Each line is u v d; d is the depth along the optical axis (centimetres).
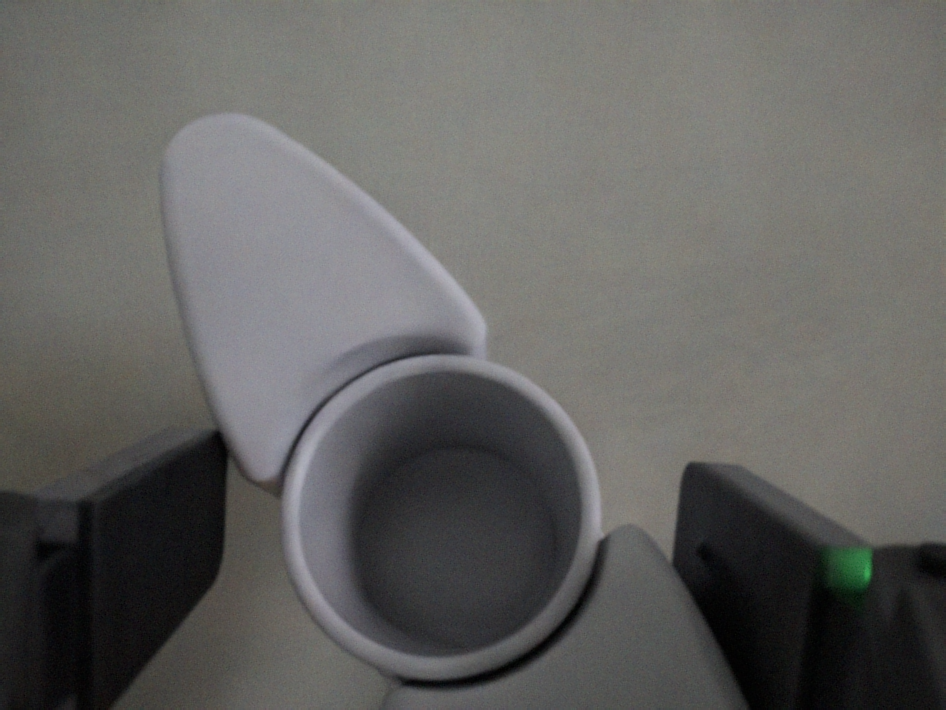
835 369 28.9
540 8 17.4
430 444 14.1
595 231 21.1
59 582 5.8
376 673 26.0
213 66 15.2
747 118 21.4
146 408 18.0
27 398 16.7
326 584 10.0
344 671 25.3
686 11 19.0
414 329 9.9
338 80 16.3
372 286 9.6
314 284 9.4
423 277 9.8
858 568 6.4
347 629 9.0
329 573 10.6
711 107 20.8
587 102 19.1
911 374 31.3
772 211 23.6
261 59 15.5
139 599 7.1
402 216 18.5
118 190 15.5
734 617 7.9
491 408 11.6
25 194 14.8
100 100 14.6
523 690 7.9
